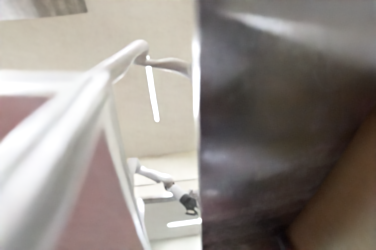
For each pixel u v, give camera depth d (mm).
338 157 496
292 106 339
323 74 306
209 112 313
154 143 3170
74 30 1889
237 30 238
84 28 1902
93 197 331
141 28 2046
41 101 163
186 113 2915
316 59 285
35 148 107
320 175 539
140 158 3273
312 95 332
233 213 575
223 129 342
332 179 545
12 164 89
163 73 2450
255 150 397
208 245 744
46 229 85
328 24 58
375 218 412
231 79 283
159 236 5689
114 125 241
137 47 738
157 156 3323
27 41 1848
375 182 406
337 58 290
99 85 179
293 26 76
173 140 3206
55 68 2090
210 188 456
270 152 411
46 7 1158
